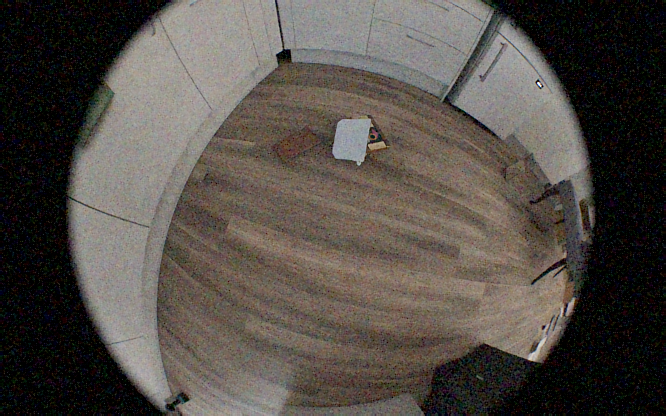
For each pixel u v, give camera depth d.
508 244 0.513
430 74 0.634
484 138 0.721
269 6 0.323
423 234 0.531
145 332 0.242
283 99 0.717
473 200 0.577
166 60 0.156
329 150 0.618
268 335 0.420
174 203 0.528
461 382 0.199
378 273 0.493
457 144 0.670
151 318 0.322
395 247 0.518
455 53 0.403
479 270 0.484
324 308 0.459
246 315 0.437
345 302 0.466
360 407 0.293
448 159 0.634
